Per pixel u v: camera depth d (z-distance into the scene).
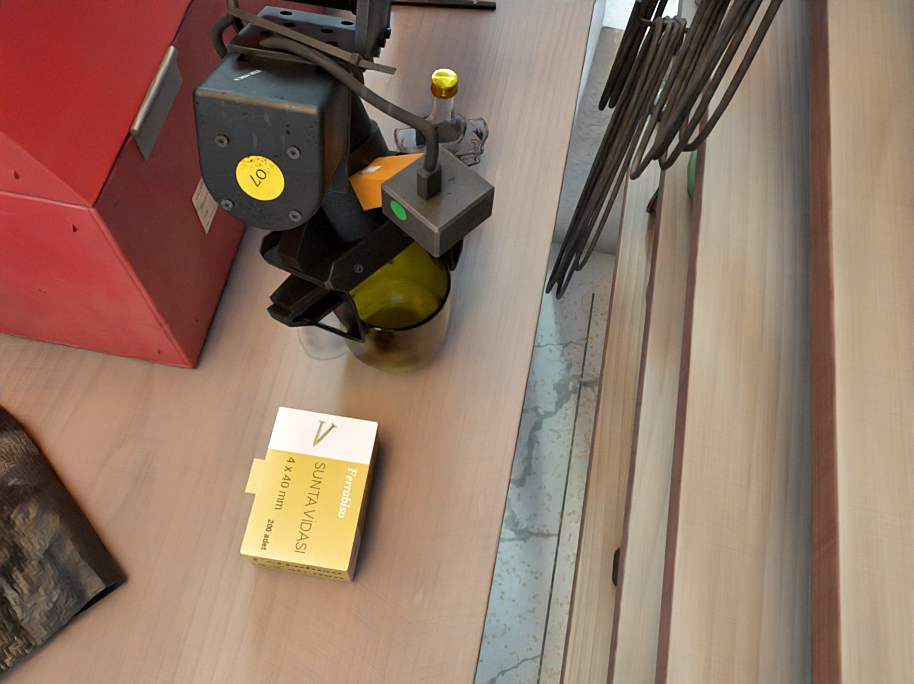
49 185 0.361
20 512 0.482
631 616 0.574
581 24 0.734
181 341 0.515
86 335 0.526
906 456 0.283
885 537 0.269
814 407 0.308
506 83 0.695
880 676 0.249
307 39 0.372
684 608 0.414
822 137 0.360
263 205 0.374
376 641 0.481
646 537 0.601
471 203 0.377
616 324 0.901
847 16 0.387
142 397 0.543
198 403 0.544
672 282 0.707
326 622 0.485
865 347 0.303
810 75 0.393
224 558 0.498
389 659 0.477
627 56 0.797
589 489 0.811
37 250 0.424
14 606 0.464
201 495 0.515
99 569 0.474
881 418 0.290
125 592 0.486
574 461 1.294
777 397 0.473
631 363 0.879
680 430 0.469
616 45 1.054
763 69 0.597
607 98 0.867
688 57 0.448
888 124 0.356
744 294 0.505
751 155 0.558
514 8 0.739
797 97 0.586
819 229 0.341
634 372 0.875
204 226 0.518
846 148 0.348
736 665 0.403
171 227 0.466
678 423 0.476
